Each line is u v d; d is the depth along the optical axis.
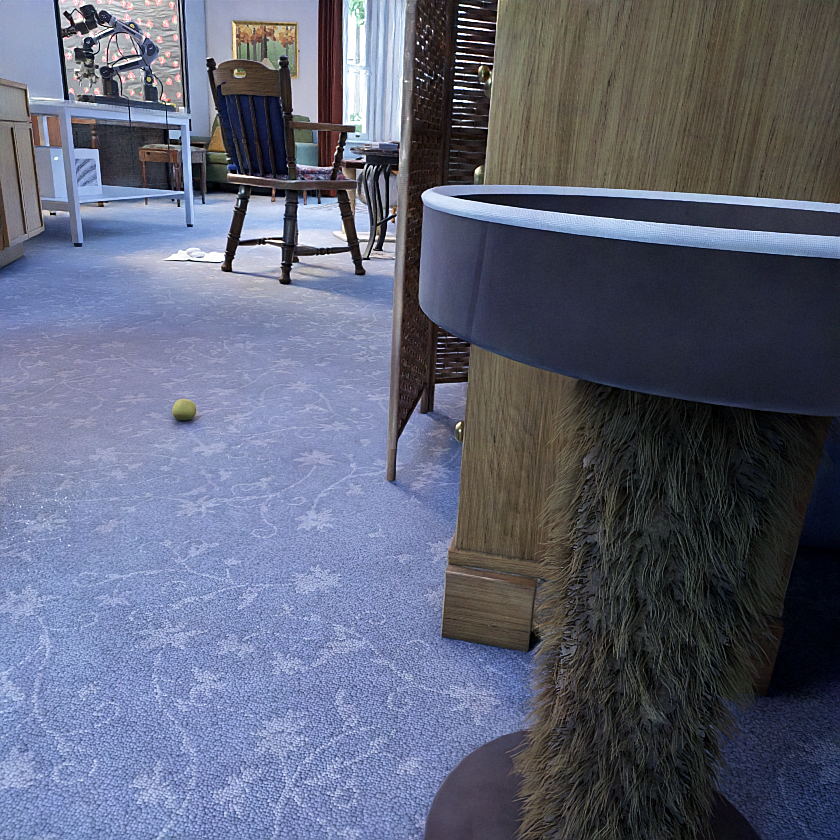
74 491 1.309
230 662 0.906
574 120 0.762
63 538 1.158
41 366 1.976
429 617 1.014
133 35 4.066
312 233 5.170
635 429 0.471
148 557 1.119
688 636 0.508
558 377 0.852
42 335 2.268
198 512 1.260
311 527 1.233
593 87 0.748
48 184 4.063
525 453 0.891
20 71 3.716
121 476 1.376
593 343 0.340
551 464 0.889
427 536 1.225
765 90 0.717
